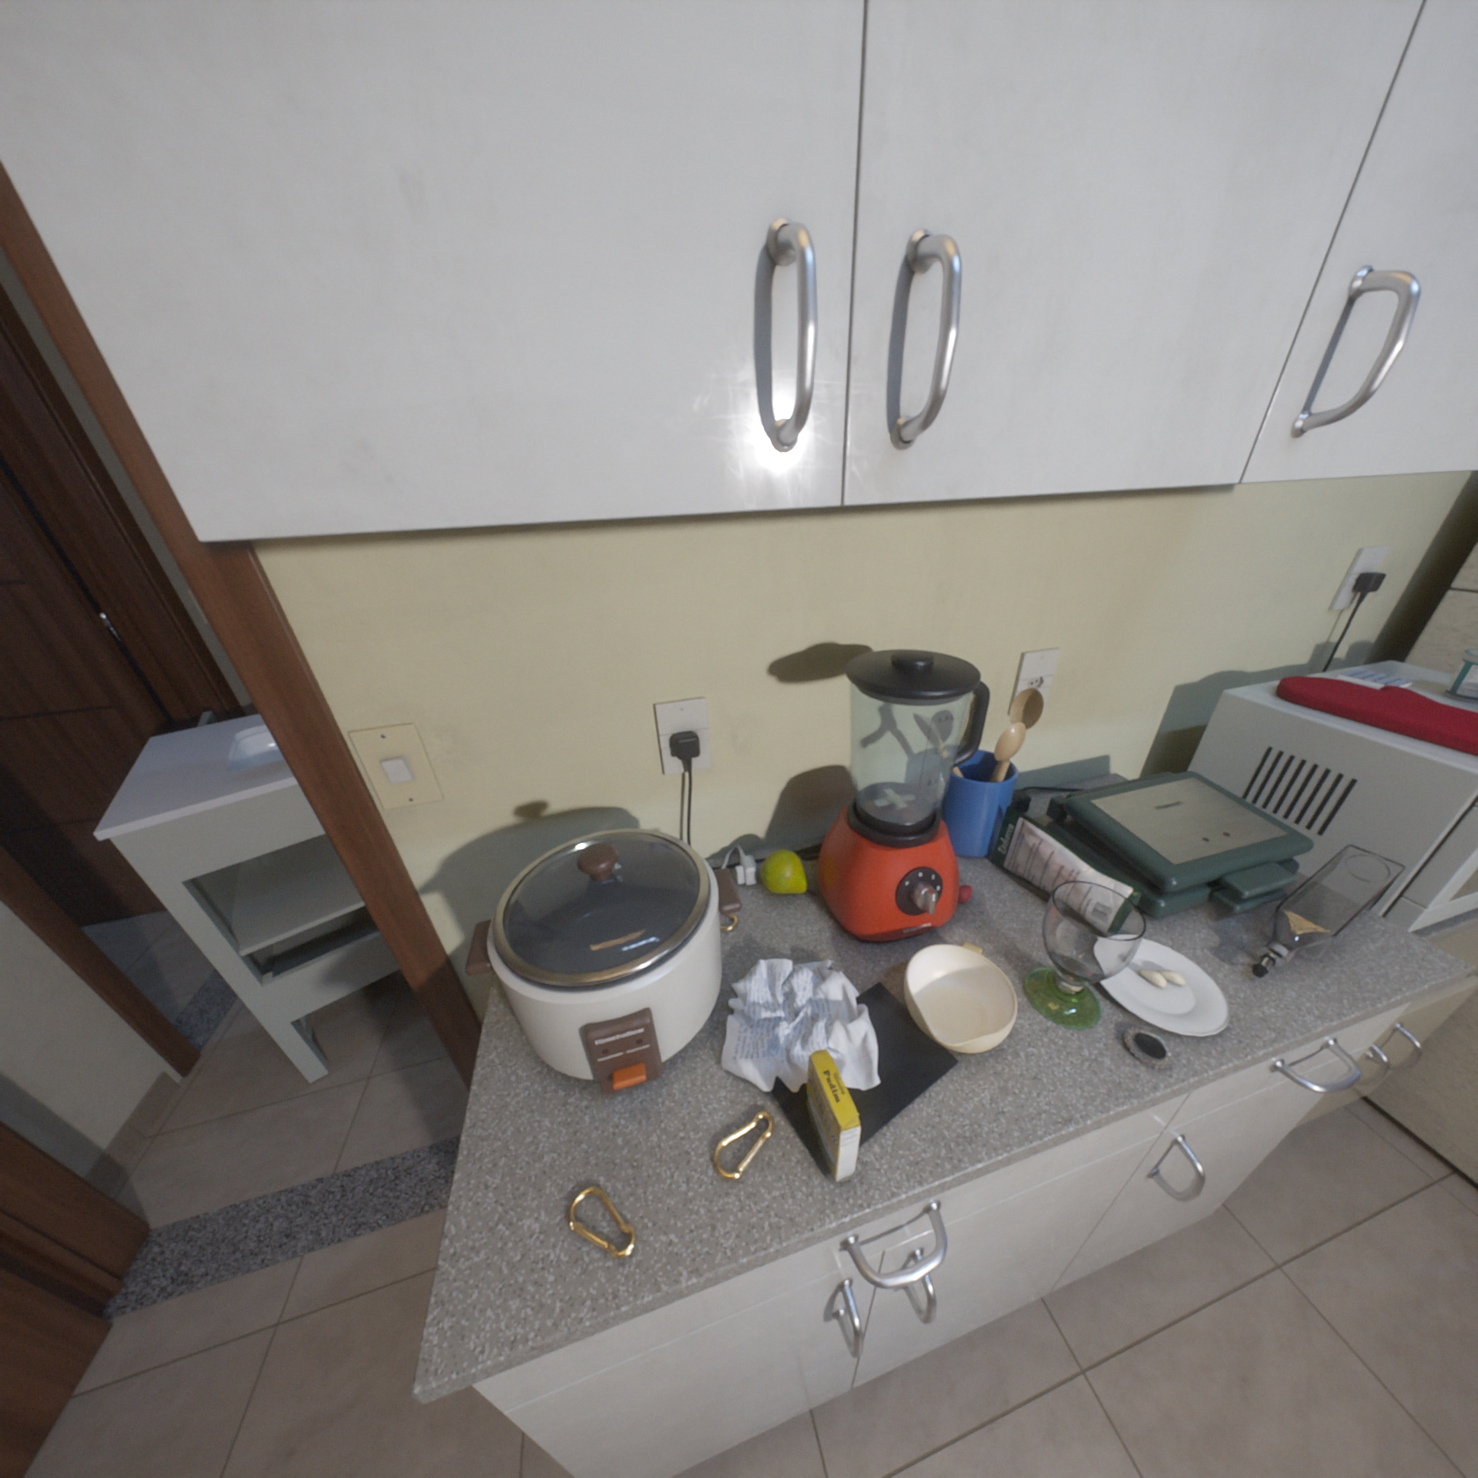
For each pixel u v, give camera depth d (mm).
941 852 674
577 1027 478
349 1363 948
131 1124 1272
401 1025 1547
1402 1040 1036
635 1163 488
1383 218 386
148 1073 1341
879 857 657
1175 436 422
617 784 776
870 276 314
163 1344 978
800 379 293
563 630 652
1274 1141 858
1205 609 948
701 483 340
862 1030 566
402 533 559
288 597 558
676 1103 534
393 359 272
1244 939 690
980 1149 488
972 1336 949
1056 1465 823
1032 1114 513
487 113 242
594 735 729
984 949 691
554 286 276
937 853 670
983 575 784
